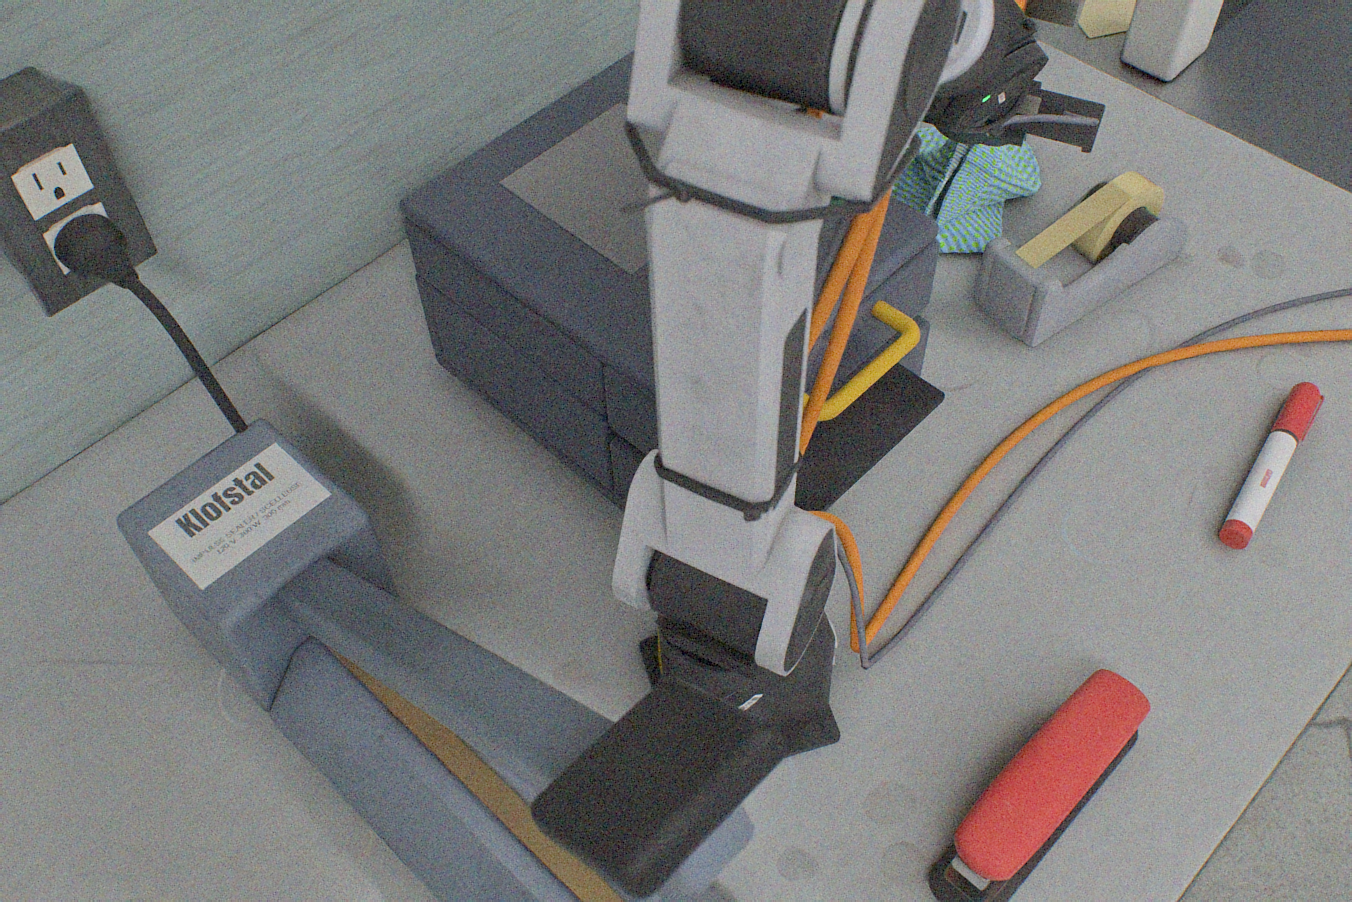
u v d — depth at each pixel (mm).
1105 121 1025
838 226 511
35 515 819
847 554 721
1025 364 877
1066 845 680
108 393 843
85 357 814
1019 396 861
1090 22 1165
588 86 825
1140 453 831
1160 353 872
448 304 802
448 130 937
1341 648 745
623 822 408
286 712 708
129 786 710
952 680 738
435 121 923
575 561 790
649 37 437
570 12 963
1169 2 1064
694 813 403
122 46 717
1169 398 857
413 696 558
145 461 843
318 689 693
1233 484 815
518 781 654
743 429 508
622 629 762
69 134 670
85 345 809
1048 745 654
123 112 739
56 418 823
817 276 530
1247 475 819
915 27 402
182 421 862
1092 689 683
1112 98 1042
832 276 524
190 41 746
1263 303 906
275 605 669
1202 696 729
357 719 678
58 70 697
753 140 434
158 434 856
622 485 777
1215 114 1089
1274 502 806
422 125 916
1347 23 1160
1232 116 1087
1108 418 848
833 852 680
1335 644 747
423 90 898
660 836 398
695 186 431
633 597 628
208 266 845
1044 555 787
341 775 687
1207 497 809
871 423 758
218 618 651
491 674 530
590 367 711
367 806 678
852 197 432
